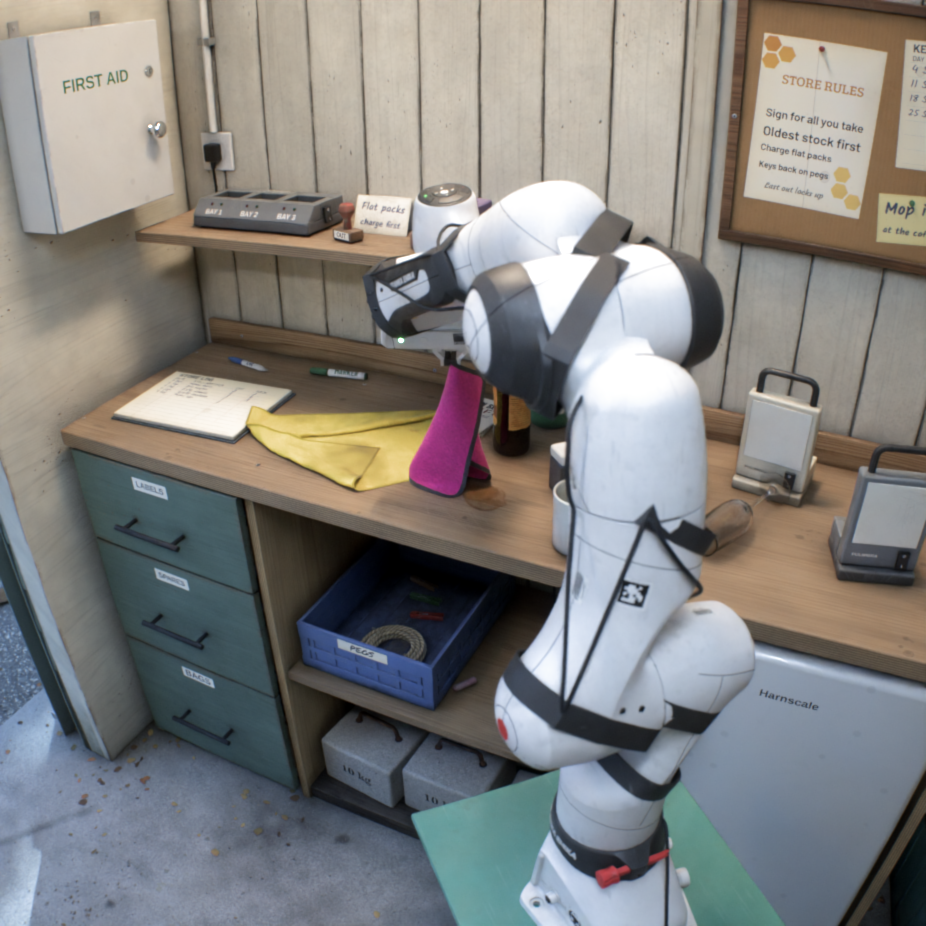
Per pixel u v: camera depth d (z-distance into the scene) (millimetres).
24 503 1596
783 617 1121
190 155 1758
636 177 1387
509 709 699
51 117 1295
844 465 1454
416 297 915
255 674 1708
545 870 880
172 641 1795
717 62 1224
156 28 1582
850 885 1289
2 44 1242
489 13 1344
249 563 1541
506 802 1032
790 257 1338
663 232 1415
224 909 1649
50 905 1619
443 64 1426
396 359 1771
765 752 1225
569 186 709
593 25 1284
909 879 1526
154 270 1786
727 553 1249
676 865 942
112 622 1908
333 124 1578
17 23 1281
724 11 1185
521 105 1407
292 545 1623
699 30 1210
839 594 1159
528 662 710
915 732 1089
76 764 1972
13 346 1486
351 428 1572
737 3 1156
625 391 606
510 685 707
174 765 1989
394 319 998
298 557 1652
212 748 1966
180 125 1729
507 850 969
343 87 1529
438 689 1609
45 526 1661
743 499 1376
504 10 1331
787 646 1115
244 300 1893
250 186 1732
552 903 867
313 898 1684
